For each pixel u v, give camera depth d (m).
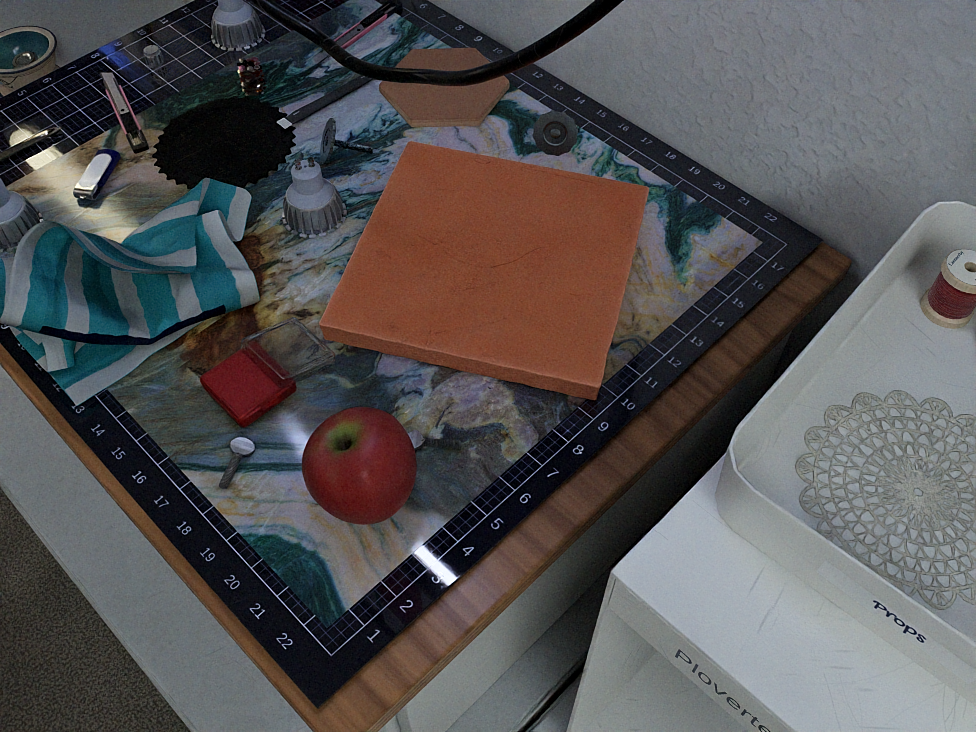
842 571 0.426
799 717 0.423
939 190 0.650
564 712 0.766
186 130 0.806
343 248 0.727
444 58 0.853
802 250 0.728
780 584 0.461
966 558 0.464
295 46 0.878
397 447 0.553
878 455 0.499
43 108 0.827
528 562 0.581
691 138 0.796
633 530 0.821
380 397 0.646
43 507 0.873
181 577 0.580
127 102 0.823
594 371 0.635
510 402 0.644
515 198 0.731
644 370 0.661
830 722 0.422
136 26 1.316
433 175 0.746
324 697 0.527
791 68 0.681
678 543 0.474
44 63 1.178
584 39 0.819
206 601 0.566
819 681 0.433
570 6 0.807
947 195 0.648
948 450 0.501
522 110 0.823
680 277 0.710
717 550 0.472
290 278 0.709
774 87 0.702
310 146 0.795
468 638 0.562
